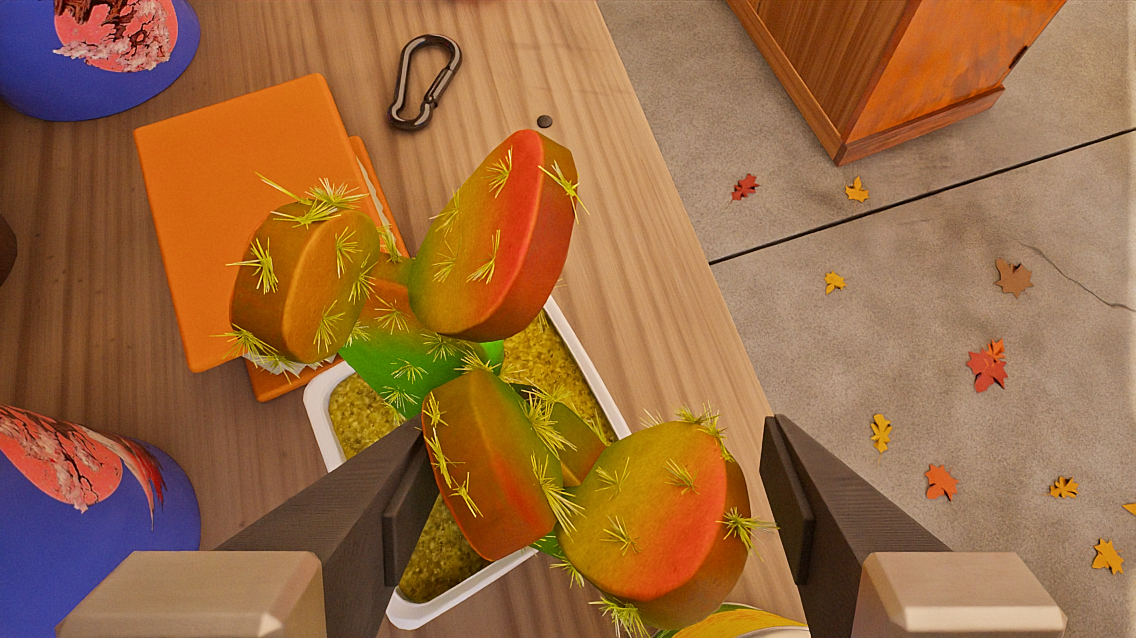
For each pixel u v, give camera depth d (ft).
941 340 4.001
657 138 4.495
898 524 0.318
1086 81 5.126
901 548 0.298
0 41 0.841
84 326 0.850
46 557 0.547
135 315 0.863
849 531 0.309
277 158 0.806
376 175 0.982
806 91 4.527
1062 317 4.151
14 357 0.825
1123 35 5.409
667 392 0.882
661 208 1.012
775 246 4.193
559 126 1.065
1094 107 5.007
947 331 4.032
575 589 0.766
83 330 0.848
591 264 0.958
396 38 1.117
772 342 3.893
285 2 1.130
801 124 4.667
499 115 1.064
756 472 0.845
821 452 0.392
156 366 0.836
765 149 4.537
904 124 4.447
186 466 0.787
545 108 1.078
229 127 0.820
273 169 0.798
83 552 0.585
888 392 3.815
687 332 0.923
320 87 0.860
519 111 1.071
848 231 4.292
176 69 1.029
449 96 1.072
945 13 3.433
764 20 4.728
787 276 4.103
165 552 0.243
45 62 0.886
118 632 0.213
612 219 0.995
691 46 4.910
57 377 0.819
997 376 3.920
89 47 0.905
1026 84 5.052
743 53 4.927
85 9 0.874
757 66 4.880
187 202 0.768
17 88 0.913
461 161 1.017
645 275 0.958
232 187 0.782
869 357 3.907
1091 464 3.735
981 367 3.936
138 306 0.869
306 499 0.307
